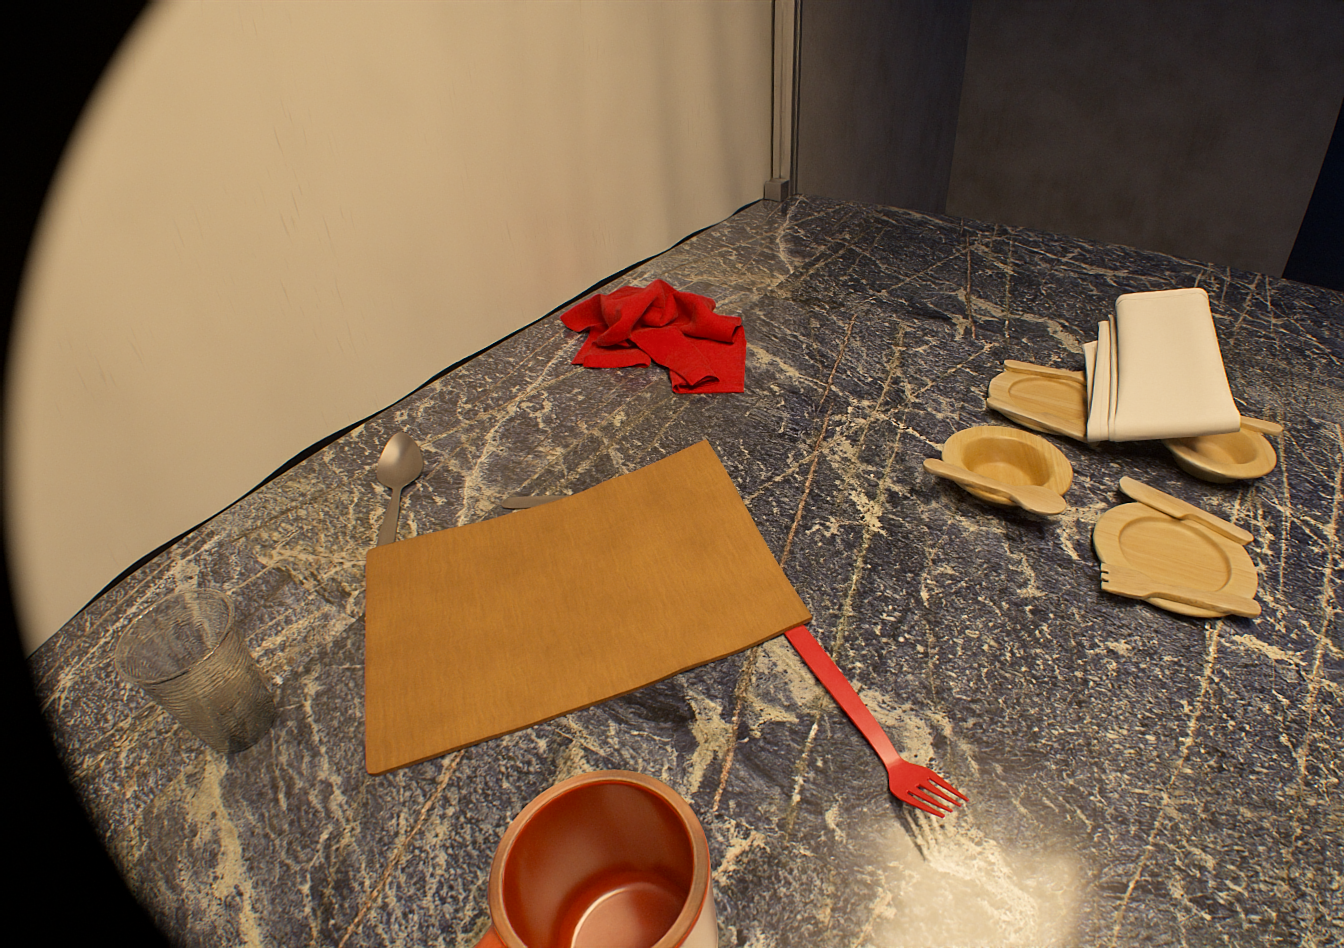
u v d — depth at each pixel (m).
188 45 0.432
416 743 0.392
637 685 0.433
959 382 0.772
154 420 0.492
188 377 0.513
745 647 0.460
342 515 0.566
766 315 0.912
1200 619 0.488
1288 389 0.781
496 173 0.761
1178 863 0.344
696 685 0.439
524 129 0.785
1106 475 0.633
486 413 0.702
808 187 1.937
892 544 0.551
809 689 0.439
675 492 0.571
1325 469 0.647
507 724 0.406
